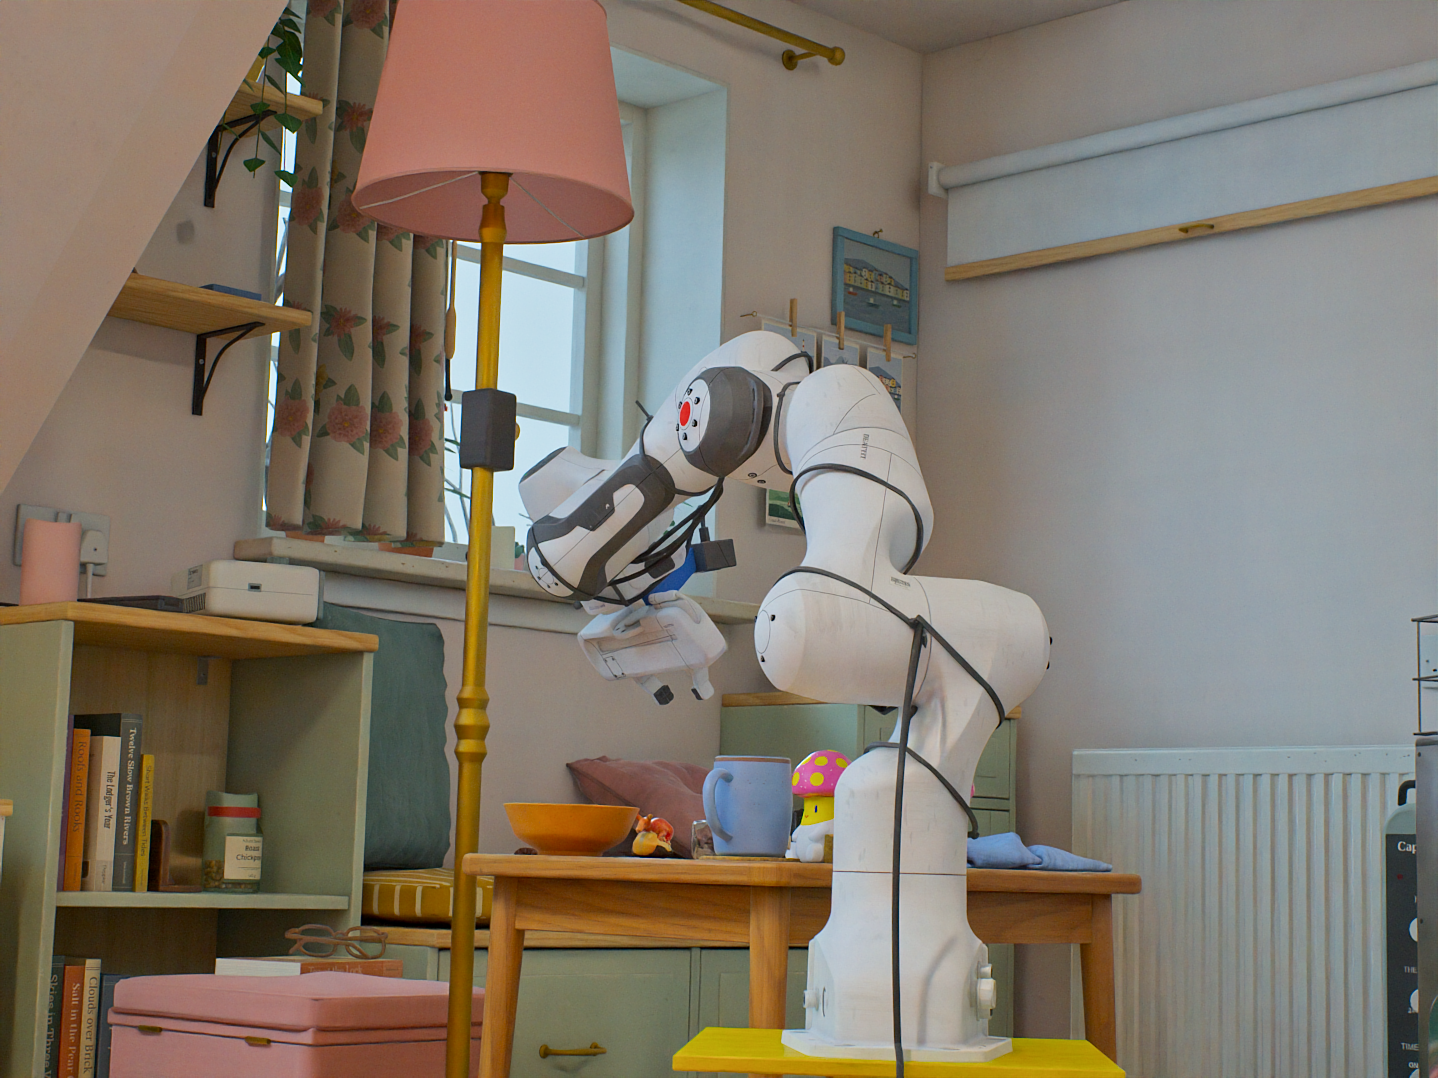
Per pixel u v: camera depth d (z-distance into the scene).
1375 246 4.346
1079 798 4.528
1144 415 4.645
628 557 2.631
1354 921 4.106
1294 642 4.363
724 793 2.399
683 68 4.624
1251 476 4.466
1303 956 4.164
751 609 4.488
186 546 3.750
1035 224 4.832
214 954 3.716
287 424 3.788
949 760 2.013
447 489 4.212
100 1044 3.248
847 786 2.026
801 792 2.616
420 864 3.910
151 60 2.915
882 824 1.998
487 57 2.816
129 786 3.331
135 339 3.713
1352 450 4.329
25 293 3.066
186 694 3.717
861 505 2.096
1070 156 4.765
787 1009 3.919
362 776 3.537
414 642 3.916
